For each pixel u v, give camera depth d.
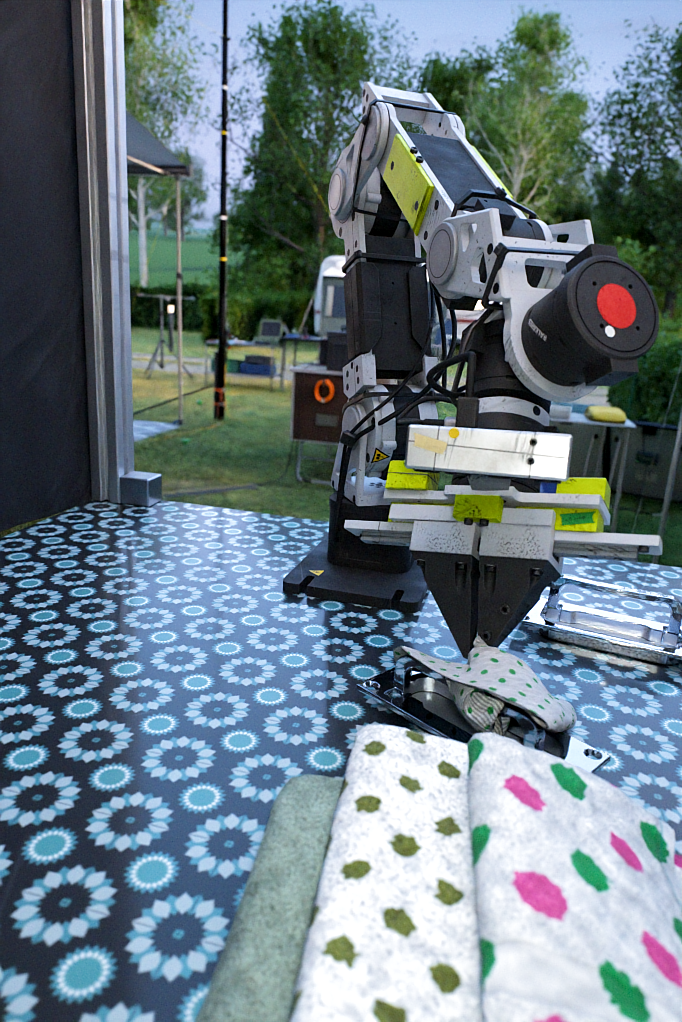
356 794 0.299
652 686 0.516
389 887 0.255
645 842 0.308
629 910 0.253
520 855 0.251
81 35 0.751
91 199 0.797
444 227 0.476
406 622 0.598
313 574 0.665
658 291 34.845
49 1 0.720
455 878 0.265
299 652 0.535
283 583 0.646
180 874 0.321
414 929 0.241
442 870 0.268
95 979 0.270
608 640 0.555
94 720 0.434
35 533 0.762
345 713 0.458
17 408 0.759
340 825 0.285
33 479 0.794
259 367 9.366
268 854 0.289
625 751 0.435
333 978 0.218
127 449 0.894
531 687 0.397
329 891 0.252
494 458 0.383
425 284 0.662
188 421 6.627
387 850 0.271
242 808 0.366
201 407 7.515
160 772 0.390
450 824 0.291
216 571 0.686
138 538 0.766
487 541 0.429
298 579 0.650
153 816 0.356
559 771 0.311
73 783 0.377
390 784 0.303
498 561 0.424
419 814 0.291
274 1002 0.234
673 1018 0.217
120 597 0.613
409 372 0.680
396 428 0.632
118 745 0.411
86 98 0.768
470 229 0.464
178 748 0.411
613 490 4.793
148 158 5.706
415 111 0.628
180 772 0.391
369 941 0.234
